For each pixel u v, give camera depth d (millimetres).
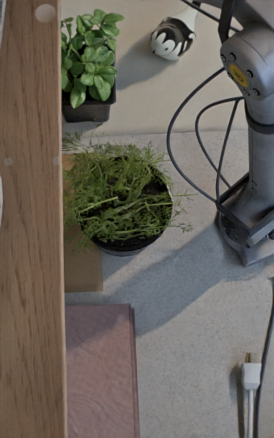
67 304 1233
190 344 1220
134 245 1157
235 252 1252
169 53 1262
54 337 643
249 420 1181
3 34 701
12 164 674
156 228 1167
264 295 1238
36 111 685
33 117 684
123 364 1189
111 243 1154
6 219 664
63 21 1171
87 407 1174
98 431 1167
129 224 1167
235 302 1235
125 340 1197
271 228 1145
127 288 1239
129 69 1318
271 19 813
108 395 1179
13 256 657
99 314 1205
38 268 655
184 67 1320
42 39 700
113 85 1204
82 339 1197
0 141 679
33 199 668
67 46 1170
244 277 1244
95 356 1191
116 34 1193
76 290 1237
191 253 1252
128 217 1131
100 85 1192
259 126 930
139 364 1213
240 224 1113
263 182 1059
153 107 1303
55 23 703
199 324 1227
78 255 1248
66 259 1247
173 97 1308
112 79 1203
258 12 815
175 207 1155
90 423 1169
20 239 660
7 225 663
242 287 1240
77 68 1188
